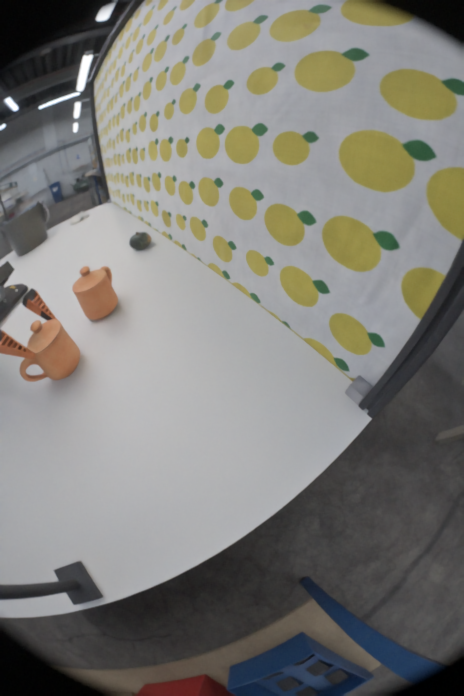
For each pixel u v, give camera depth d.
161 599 0.503
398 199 0.164
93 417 0.308
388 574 0.542
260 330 0.426
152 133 0.414
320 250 0.281
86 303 0.401
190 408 0.328
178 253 0.622
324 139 0.177
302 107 0.162
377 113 0.115
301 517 0.771
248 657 0.244
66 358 0.330
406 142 0.118
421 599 0.392
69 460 0.258
